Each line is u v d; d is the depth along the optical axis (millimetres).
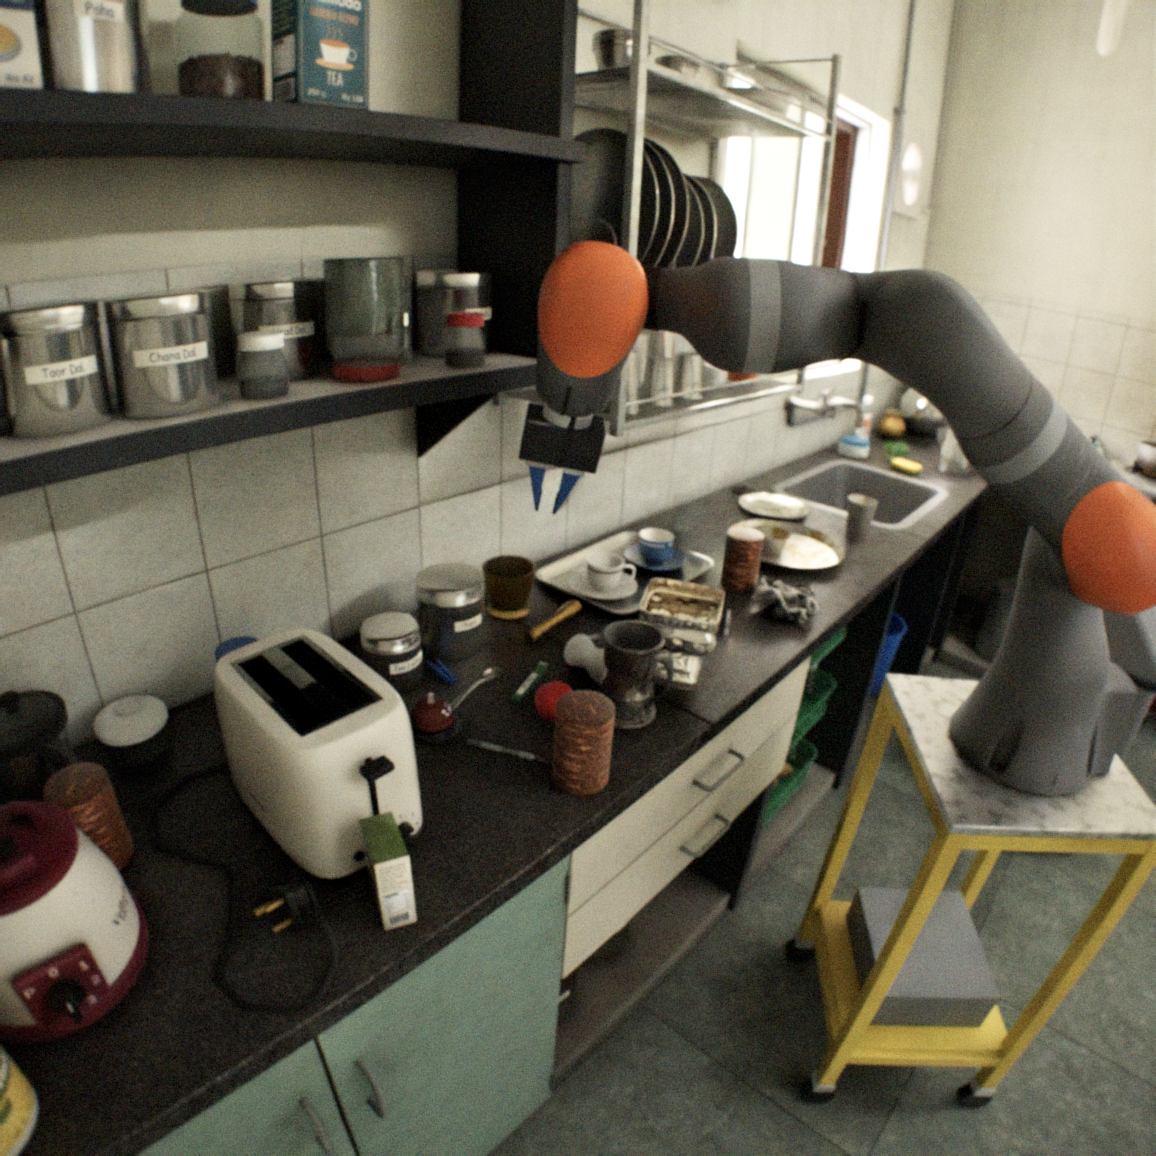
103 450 636
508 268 1081
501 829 859
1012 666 950
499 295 1112
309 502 1112
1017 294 2602
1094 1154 1087
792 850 1878
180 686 1040
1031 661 921
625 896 1082
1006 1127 1148
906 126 2269
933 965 1187
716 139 1521
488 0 939
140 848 780
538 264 1036
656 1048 1358
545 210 995
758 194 1887
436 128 777
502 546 1476
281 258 947
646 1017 1426
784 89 1806
